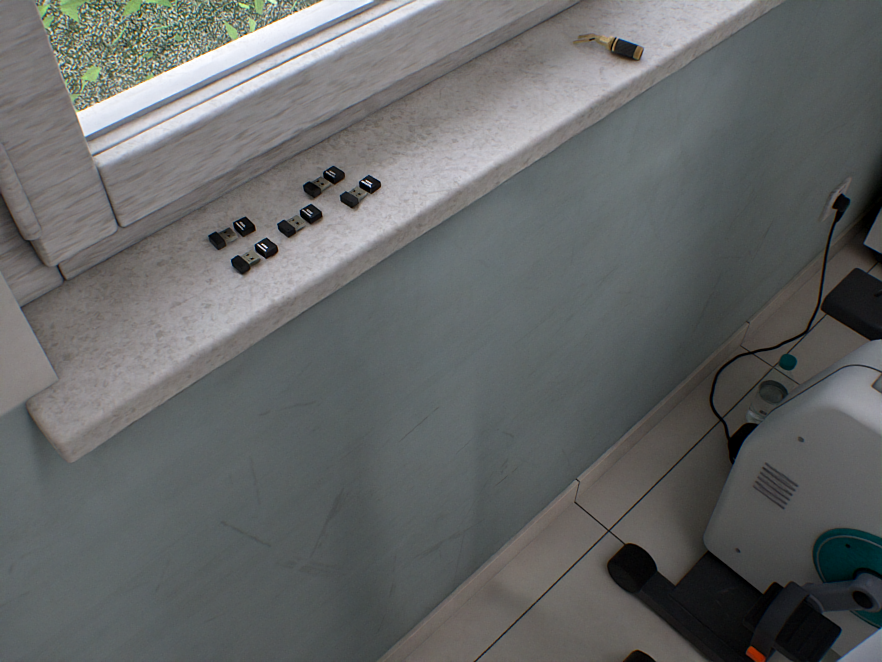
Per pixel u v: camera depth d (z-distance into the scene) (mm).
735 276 1721
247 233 723
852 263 2224
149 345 648
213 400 767
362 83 767
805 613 1375
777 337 2062
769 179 1529
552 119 829
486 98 852
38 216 611
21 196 584
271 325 684
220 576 950
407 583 1380
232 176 751
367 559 1212
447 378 1070
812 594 1384
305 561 1077
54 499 693
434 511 1287
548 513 1688
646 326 1501
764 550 1494
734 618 1558
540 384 1301
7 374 590
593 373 1442
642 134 1072
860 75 1571
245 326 664
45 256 635
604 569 1681
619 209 1149
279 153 775
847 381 1213
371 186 754
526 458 1445
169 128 657
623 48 890
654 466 1832
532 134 814
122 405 616
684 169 1229
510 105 844
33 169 588
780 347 2042
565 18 950
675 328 1629
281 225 722
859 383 1201
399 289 880
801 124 1486
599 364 1438
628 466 1832
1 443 620
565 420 1476
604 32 931
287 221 727
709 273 1587
